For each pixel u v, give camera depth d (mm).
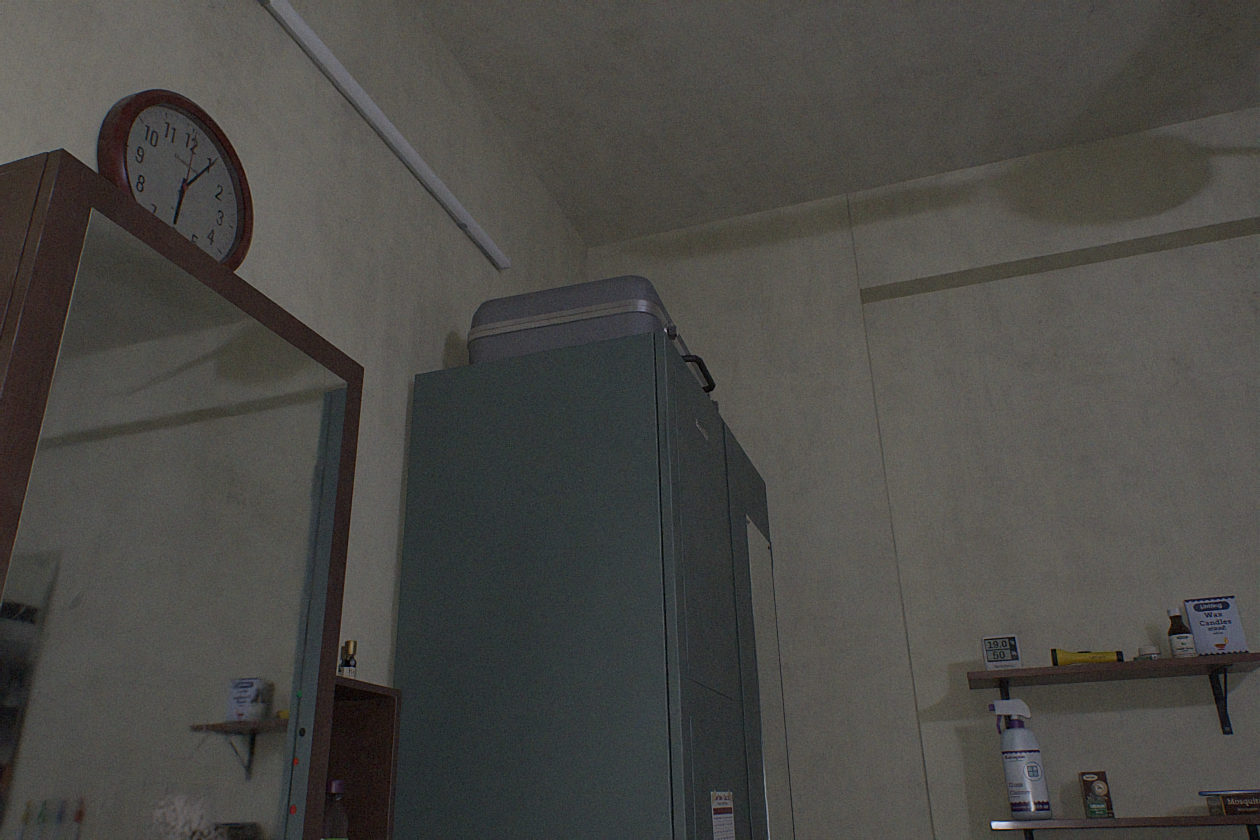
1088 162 2742
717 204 3002
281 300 1601
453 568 1753
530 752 1581
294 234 1663
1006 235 2742
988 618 2477
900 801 2305
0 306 945
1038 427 2611
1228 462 2427
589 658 1607
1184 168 2645
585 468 1740
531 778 1565
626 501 1690
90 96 1278
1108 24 2361
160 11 1429
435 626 1722
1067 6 2306
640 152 2765
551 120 2633
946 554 2568
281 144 1666
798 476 2682
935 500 2629
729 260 3011
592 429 1765
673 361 1821
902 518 2640
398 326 1952
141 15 1390
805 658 2497
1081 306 2693
